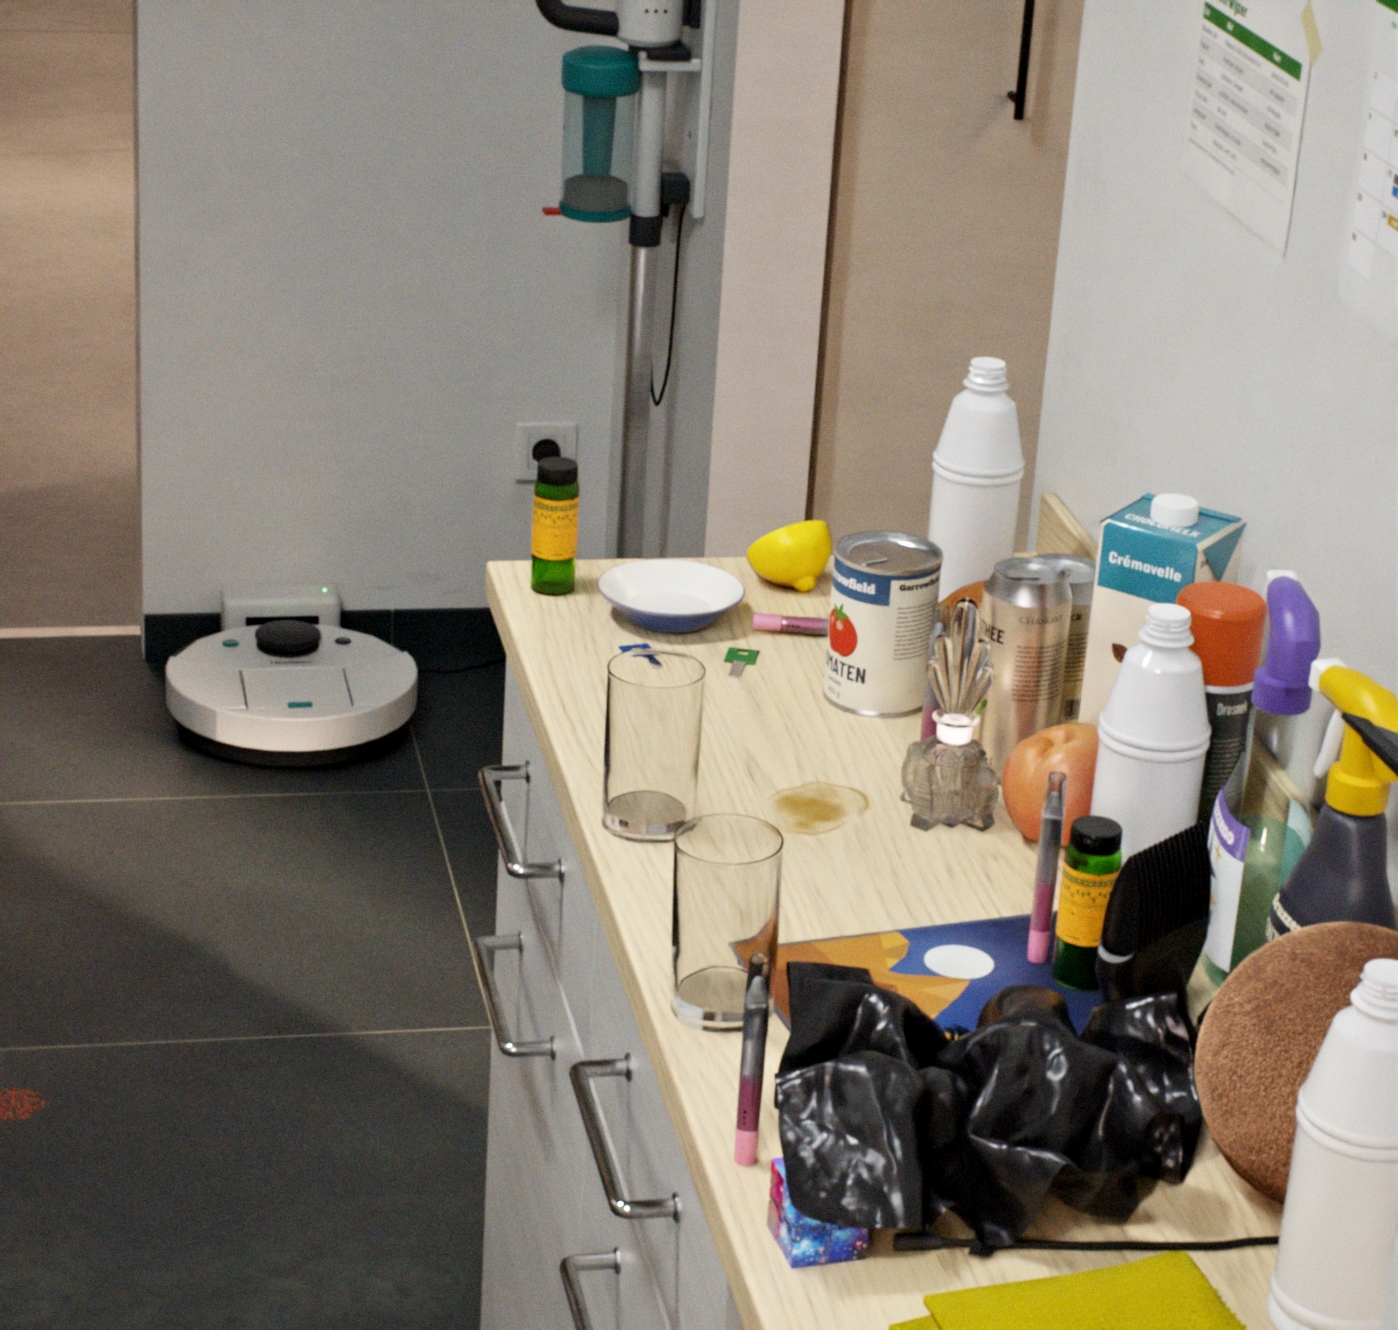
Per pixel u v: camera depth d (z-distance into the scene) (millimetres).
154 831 4039
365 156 4303
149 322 4335
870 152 3802
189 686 4237
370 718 4212
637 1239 2024
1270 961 1675
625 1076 2035
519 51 4287
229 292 4340
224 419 4409
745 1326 1630
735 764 2182
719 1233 1688
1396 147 1916
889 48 3757
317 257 4345
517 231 4384
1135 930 1826
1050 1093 1685
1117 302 2415
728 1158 1728
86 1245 3205
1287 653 1840
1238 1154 1672
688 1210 1861
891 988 1906
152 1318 3099
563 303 4437
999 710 2150
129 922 3819
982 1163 1654
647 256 3901
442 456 4491
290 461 4451
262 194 4296
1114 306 2421
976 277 3890
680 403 4036
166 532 4457
